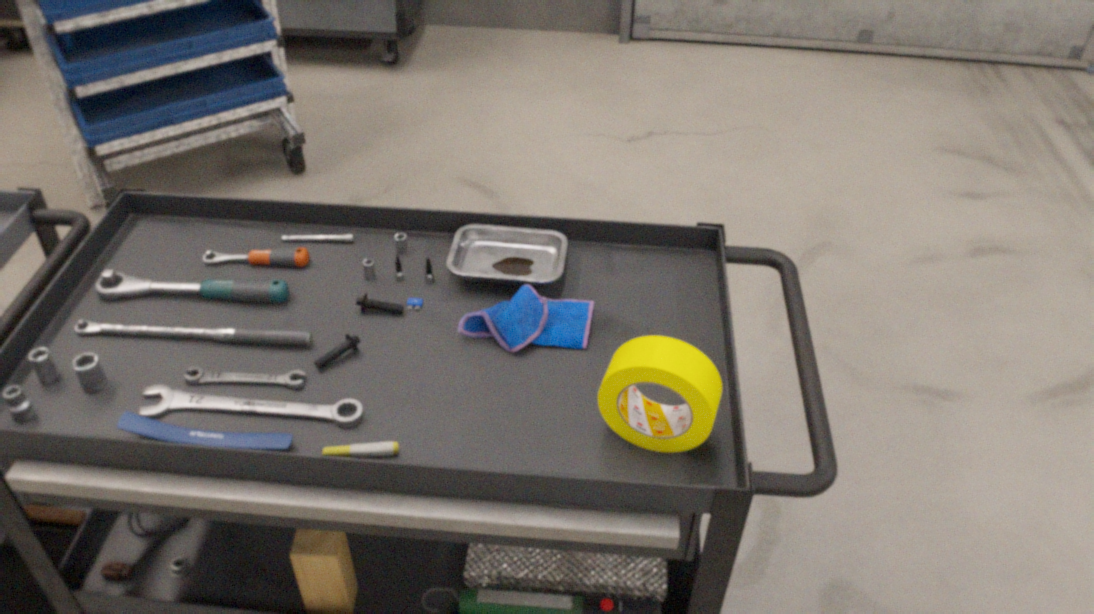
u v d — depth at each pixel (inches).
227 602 46.26
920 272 103.46
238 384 40.83
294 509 36.52
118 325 42.94
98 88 95.15
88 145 99.25
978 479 80.39
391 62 139.21
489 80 137.56
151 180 114.88
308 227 50.16
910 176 119.35
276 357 42.23
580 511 36.45
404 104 131.27
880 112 132.81
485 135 124.87
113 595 44.64
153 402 39.85
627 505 36.14
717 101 134.00
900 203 114.32
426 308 45.12
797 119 130.43
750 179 117.74
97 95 108.16
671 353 35.95
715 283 47.11
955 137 127.76
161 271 46.94
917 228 110.19
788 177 118.35
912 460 82.00
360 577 47.64
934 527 76.34
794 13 144.29
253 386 40.76
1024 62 146.04
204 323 43.92
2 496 39.40
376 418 39.47
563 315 44.14
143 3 93.00
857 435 84.23
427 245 49.10
